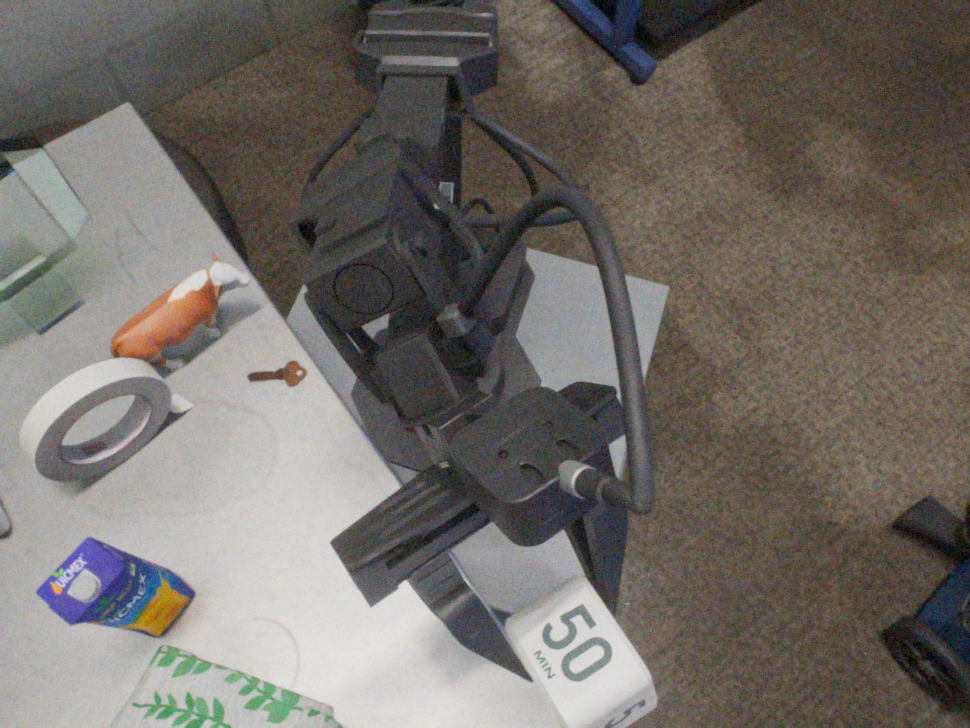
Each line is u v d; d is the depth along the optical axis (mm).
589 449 278
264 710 628
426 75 524
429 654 646
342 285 349
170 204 826
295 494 701
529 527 277
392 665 643
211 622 659
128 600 549
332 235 359
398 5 615
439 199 398
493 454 289
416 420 365
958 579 1413
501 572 850
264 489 703
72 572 516
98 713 632
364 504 696
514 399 309
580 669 379
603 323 966
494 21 600
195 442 722
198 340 763
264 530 689
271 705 630
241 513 695
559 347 955
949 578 1458
